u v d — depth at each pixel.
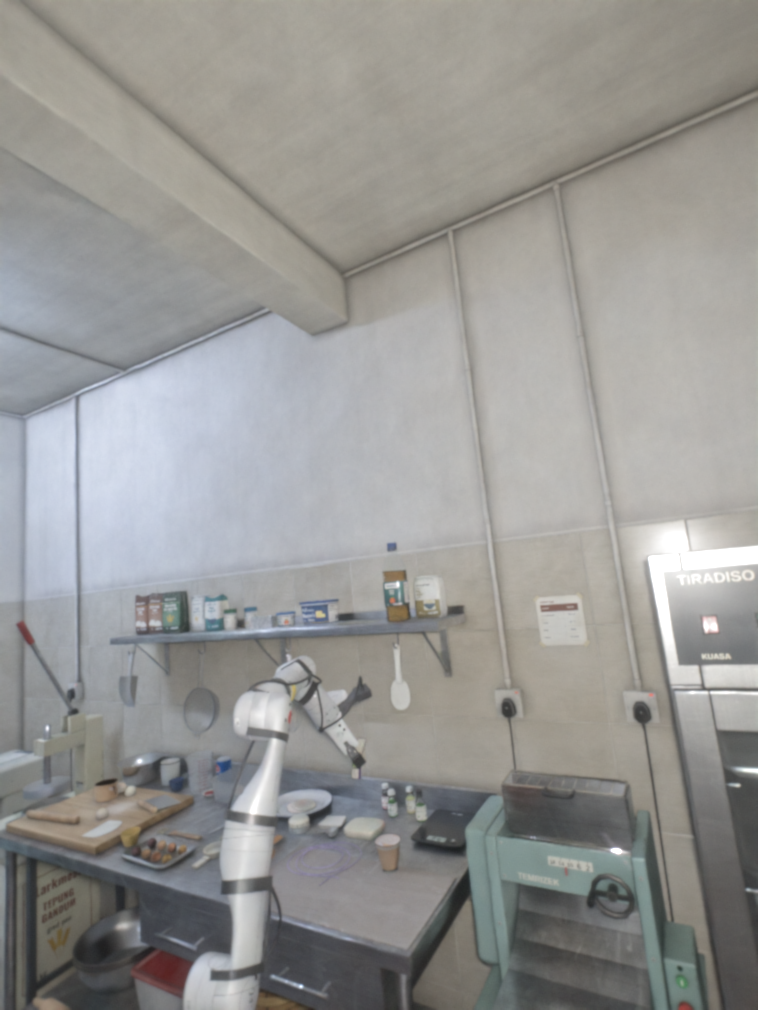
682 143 1.650
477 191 1.848
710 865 0.885
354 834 1.675
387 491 2.077
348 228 1.975
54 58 1.193
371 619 2.036
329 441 2.240
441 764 1.866
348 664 2.093
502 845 1.297
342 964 1.212
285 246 1.901
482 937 1.320
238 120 1.483
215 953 0.873
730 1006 0.856
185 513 2.653
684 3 1.284
